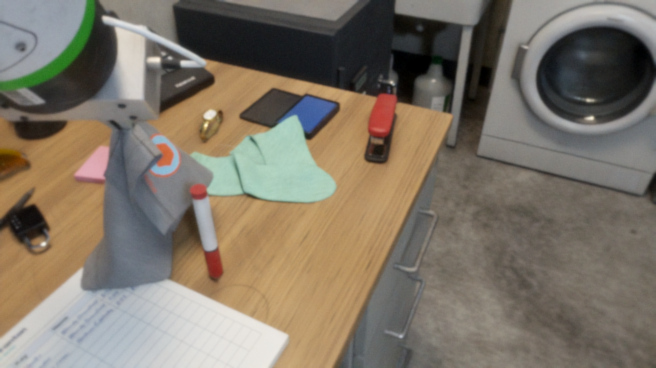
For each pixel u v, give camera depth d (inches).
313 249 25.58
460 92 75.56
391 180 29.78
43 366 20.10
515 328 55.84
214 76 38.40
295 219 27.25
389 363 43.71
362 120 34.75
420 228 38.78
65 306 22.33
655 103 62.21
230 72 40.13
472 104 92.31
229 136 33.28
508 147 76.34
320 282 23.96
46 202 28.31
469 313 57.37
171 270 23.74
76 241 26.00
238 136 33.28
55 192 28.97
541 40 63.52
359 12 46.14
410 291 43.79
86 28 12.38
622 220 68.96
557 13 62.54
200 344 20.87
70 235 26.33
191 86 36.90
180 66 15.85
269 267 24.67
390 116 30.98
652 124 65.59
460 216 69.60
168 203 23.13
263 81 38.99
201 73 38.02
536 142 73.88
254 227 26.79
